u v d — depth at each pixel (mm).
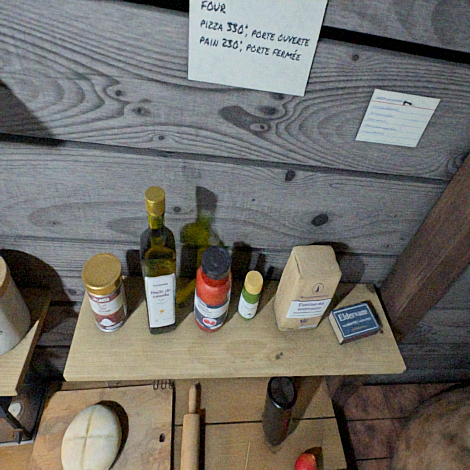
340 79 470
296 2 398
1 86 434
